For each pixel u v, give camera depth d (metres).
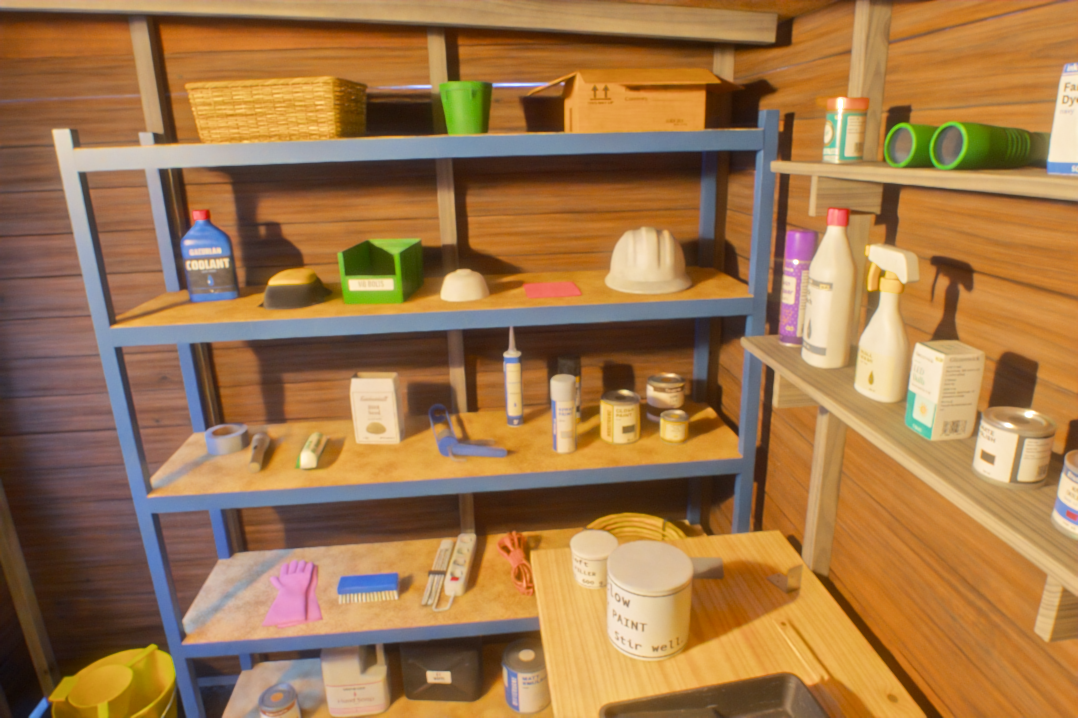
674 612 1.198
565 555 1.548
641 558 1.264
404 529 2.221
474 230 1.962
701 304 1.604
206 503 1.626
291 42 1.771
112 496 2.088
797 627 1.294
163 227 1.797
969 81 0.978
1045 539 0.651
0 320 1.904
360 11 1.382
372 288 1.611
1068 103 0.659
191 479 1.688
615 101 1.548
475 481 1.680
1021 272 0.904
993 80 0.931
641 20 1.441
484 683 2.156
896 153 0.857
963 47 0.985
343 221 1.927
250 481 1.672
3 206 1.813
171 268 1.830
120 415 1.544
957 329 1.037
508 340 2.069
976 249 0.987
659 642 1.208
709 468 1.735
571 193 1.959
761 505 1.838
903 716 1.081
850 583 1.392
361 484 1.652
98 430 2.026
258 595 1.924
